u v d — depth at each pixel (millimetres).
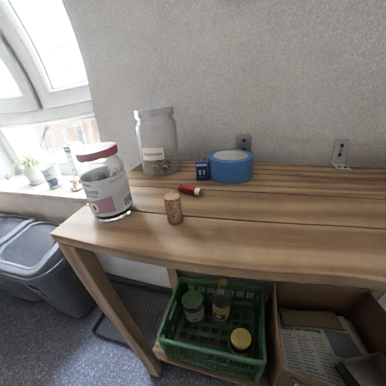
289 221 267
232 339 583
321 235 232
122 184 292
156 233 267
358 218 254
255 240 240
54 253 660
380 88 369
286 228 254
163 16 397
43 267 620
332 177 392
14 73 785
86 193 276
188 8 379
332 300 654
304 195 331
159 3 386
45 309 907
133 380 642
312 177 398
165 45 429
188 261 217
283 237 239
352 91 381
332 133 436
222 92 460
